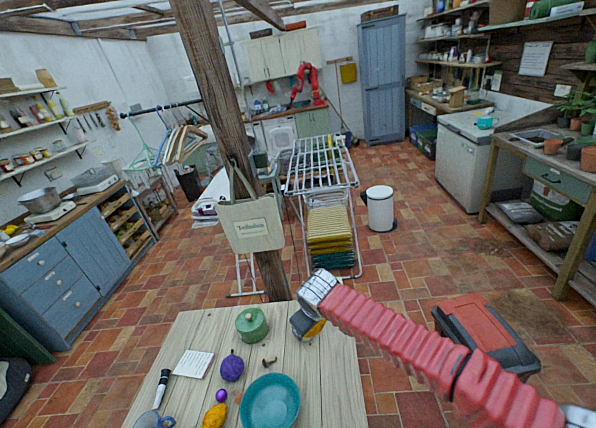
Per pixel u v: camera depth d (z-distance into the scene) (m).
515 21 2.501
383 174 4.197
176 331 1.331
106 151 3.727
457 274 2.307
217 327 1.308
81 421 1.829
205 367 1.132
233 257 3.073
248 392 0.960
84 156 3.377
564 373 1.578
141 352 2.202
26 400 2.036
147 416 0.945
